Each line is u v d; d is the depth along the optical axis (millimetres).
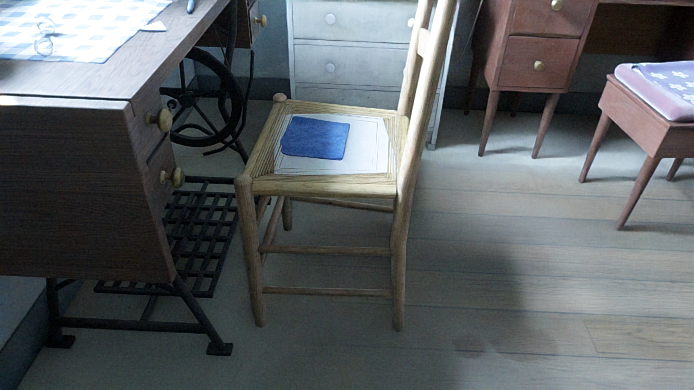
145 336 1188
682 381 1141
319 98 1800
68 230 670
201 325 1090
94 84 595
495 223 1582
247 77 2167
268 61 2123
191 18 808
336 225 1546
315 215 1581
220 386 1089
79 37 718
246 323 1229
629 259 1468
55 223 663
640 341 1228
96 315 1233
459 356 1174
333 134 1104
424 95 821
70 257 703
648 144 1388
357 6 1591
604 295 1348
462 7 1956
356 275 1376
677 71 1473
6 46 680
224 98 1385
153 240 677
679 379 1145
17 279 1064
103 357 1137
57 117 560
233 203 1616
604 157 1934
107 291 1172
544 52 1610
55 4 827
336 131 1115
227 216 1562
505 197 1698
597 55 2061
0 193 633
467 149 1946
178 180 725
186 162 1802
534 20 1547
